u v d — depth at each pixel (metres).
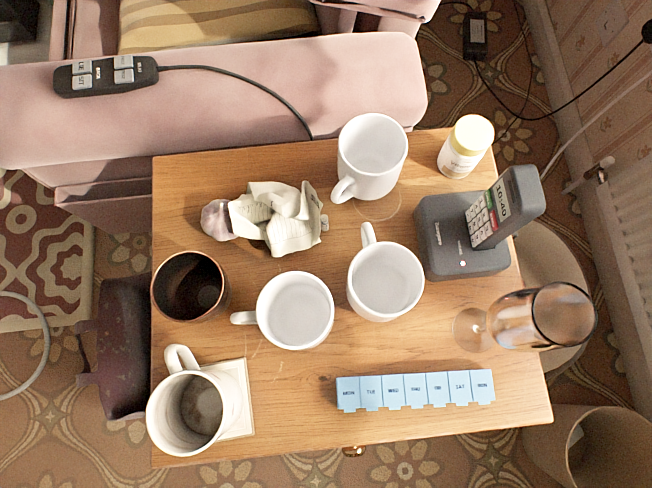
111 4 0.828
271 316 0.514
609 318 1.146
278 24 0.748
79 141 0.618
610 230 1.042
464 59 1.358
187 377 0.473
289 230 0.529
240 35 0.754
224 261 0.556
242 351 0.525
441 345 0.526
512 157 1.274
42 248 1.195
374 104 0.620
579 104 1.203
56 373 1.113
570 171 1.256
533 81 1.344
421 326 0.533
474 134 0.509
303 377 0.517
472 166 0.550
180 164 0.593
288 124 0.630
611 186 1.025
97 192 0.804
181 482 1.043
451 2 1.421
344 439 0.498
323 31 0.759
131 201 0.773
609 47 1.062
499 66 1.360
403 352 0.524
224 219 0.529
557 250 1.059
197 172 0.590
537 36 1.356
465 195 0.531
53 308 1.150
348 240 0.563
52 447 1.065
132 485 1.042
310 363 0.521
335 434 0.500
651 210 0.910
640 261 0.957
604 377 1.106
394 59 0.624
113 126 0.607
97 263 1.191
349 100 0.615
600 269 1.166
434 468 1.050
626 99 1.024
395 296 0.533
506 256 0.510
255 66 0.613
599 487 0.931
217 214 0.525
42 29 1.343
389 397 0.490
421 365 0.520
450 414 0.505
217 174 0.589
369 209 0.574
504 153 1.278
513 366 0.519
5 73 0.619
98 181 0.777
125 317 0.988
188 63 0.616
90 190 0.792
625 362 1.104
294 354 0.524
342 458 1.057
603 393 1.095
